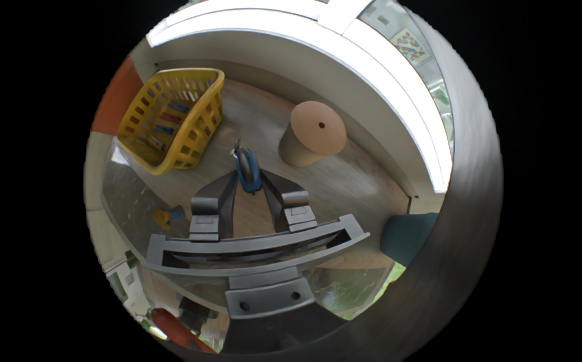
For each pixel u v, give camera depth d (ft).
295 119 0.356
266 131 0.606
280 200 0.265
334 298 0.683
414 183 0.781
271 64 0.420
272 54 0.351
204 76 0.275
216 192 0.225
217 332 1.868
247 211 0.561
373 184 0.813
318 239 0.237
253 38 0.250
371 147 0.776
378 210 0.825
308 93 0.583
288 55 0.345
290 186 0.294
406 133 0.448
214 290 0.447
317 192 0.670
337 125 0.402
